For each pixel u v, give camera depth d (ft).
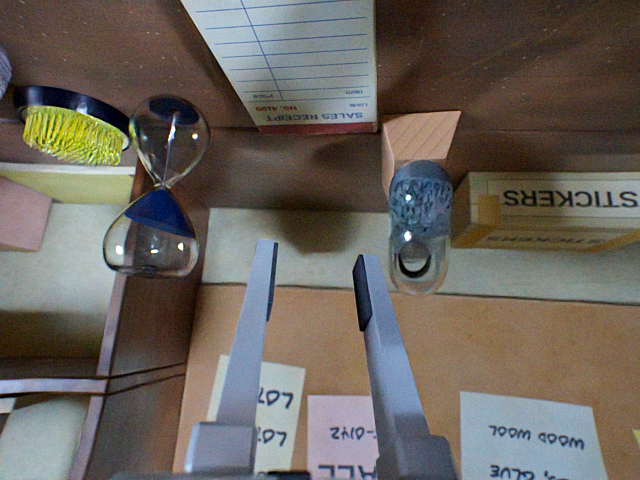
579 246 1.291
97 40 0.691
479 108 0.831
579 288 1.480
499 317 1.426
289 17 0.574
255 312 0.425
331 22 0.580
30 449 1.457
